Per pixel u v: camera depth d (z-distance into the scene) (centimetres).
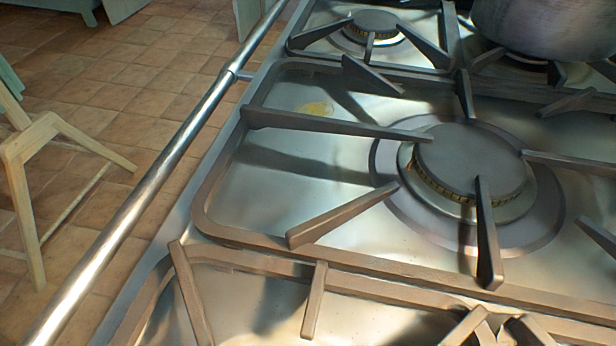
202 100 48.4
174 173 151.5
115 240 33.3
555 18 46.3
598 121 48.3
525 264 32.6
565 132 46.4
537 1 46.4
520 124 47.2
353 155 41.8
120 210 35.1
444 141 39.7
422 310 29.2
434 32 65.6
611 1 43.3
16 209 103.5
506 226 35.0
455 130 41.2
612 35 47.1
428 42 52.8
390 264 29.2
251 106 40.2
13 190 101.4
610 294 30.8
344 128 38.9
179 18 258.1
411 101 49.9
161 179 39.1
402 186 38.1
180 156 42.2
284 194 37.2
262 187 37.8
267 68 52.7
